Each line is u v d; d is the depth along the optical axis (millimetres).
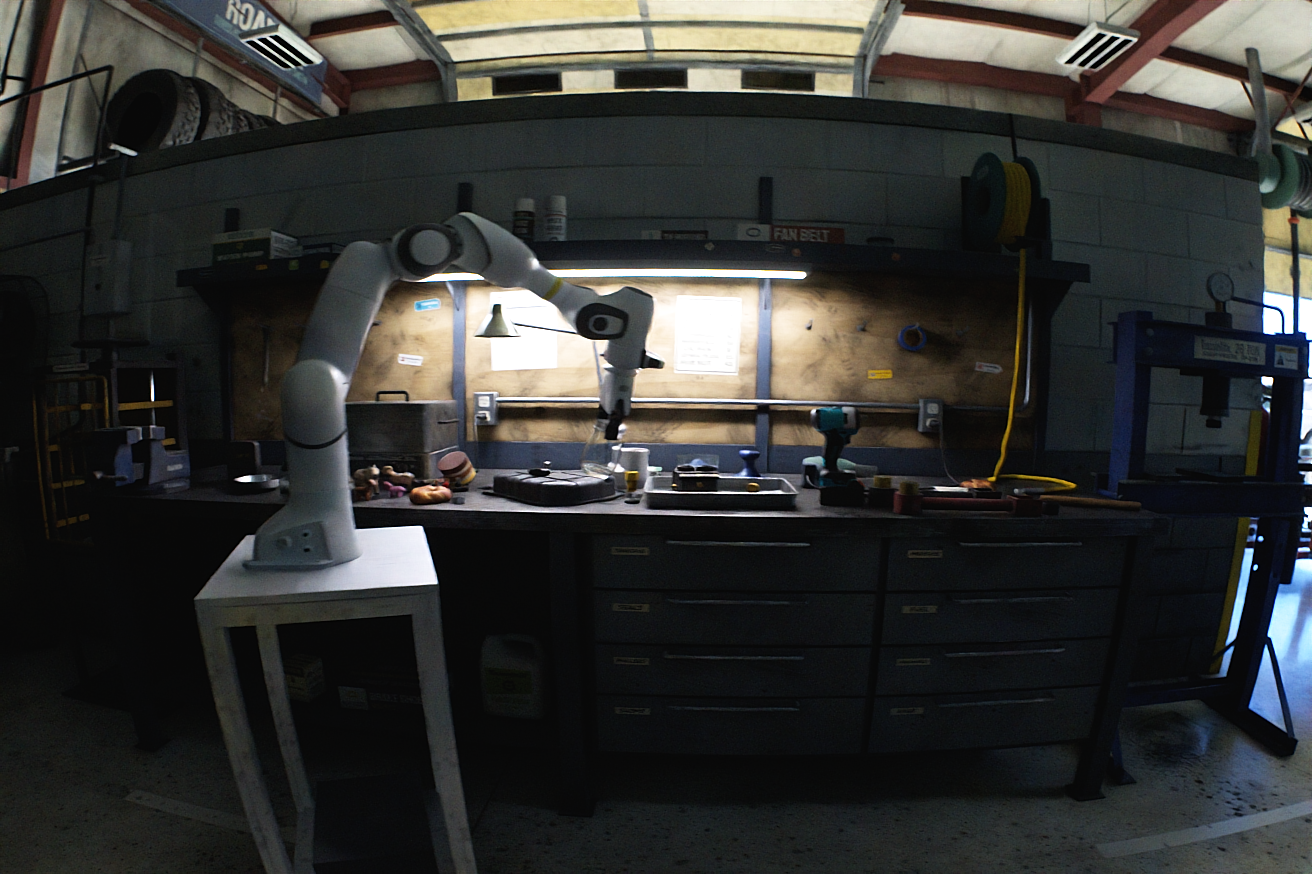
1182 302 2184
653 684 1641
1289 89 4724
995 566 1586
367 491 1624
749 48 5325
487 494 1768
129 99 2891
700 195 2163
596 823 1649
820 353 2206
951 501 1582
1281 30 3869
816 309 2185
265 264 1938
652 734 1663
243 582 987
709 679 1637
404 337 2212
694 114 2119
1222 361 1780
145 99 3028
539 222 2186
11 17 2049
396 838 1194
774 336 2200
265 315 2202
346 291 1082
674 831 1627
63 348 2255
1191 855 1340
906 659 1624
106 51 2827
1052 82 5652
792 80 5890
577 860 1489
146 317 2235
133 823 1333
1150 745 1916
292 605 957
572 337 2208
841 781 1866
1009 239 1931
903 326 2188
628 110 2116
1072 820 1577
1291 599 3258
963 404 2224
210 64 3905
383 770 1814
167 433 2154
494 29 4873
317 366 1033
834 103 2103
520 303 2192
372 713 1798
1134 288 2181
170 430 2122
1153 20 4127
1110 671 1626
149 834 1308
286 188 2161
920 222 2164
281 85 4576
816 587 1598
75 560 2406
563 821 1649
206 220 2178
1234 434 2255
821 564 1589
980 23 4746
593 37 5121
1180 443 2265
